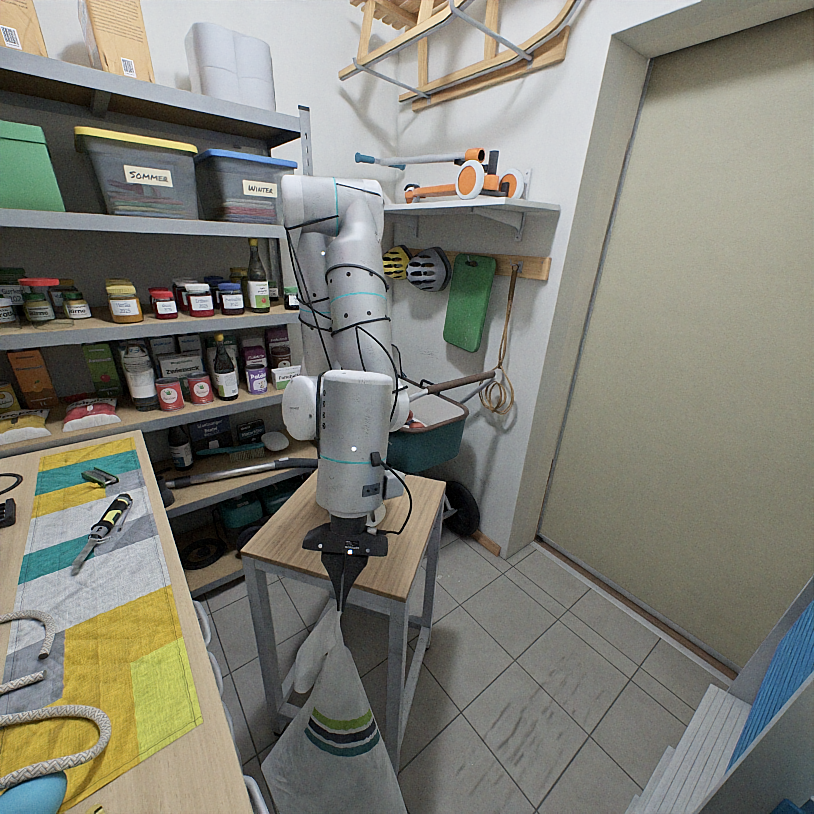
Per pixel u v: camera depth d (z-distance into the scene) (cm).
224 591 173.5
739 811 37.7
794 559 127.5
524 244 148.4
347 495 51.1
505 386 171.1
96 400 133.6
